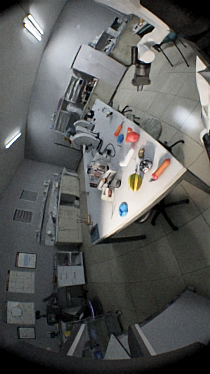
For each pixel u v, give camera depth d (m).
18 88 2.201
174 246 0.926
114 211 0.773
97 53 2.424
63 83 3.253
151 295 0.902
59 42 2.113
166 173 0.460
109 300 1.462
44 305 1.778
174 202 0.979
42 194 4.335
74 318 1.166
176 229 0.937
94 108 2.324
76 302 2.172
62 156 5.627
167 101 1.335
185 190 0.984
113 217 0.767
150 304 0.851
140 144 0.664
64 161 5.874
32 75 2.549
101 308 1.556
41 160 5.520
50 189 4.713
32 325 1.241
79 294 2.385
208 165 0.796
